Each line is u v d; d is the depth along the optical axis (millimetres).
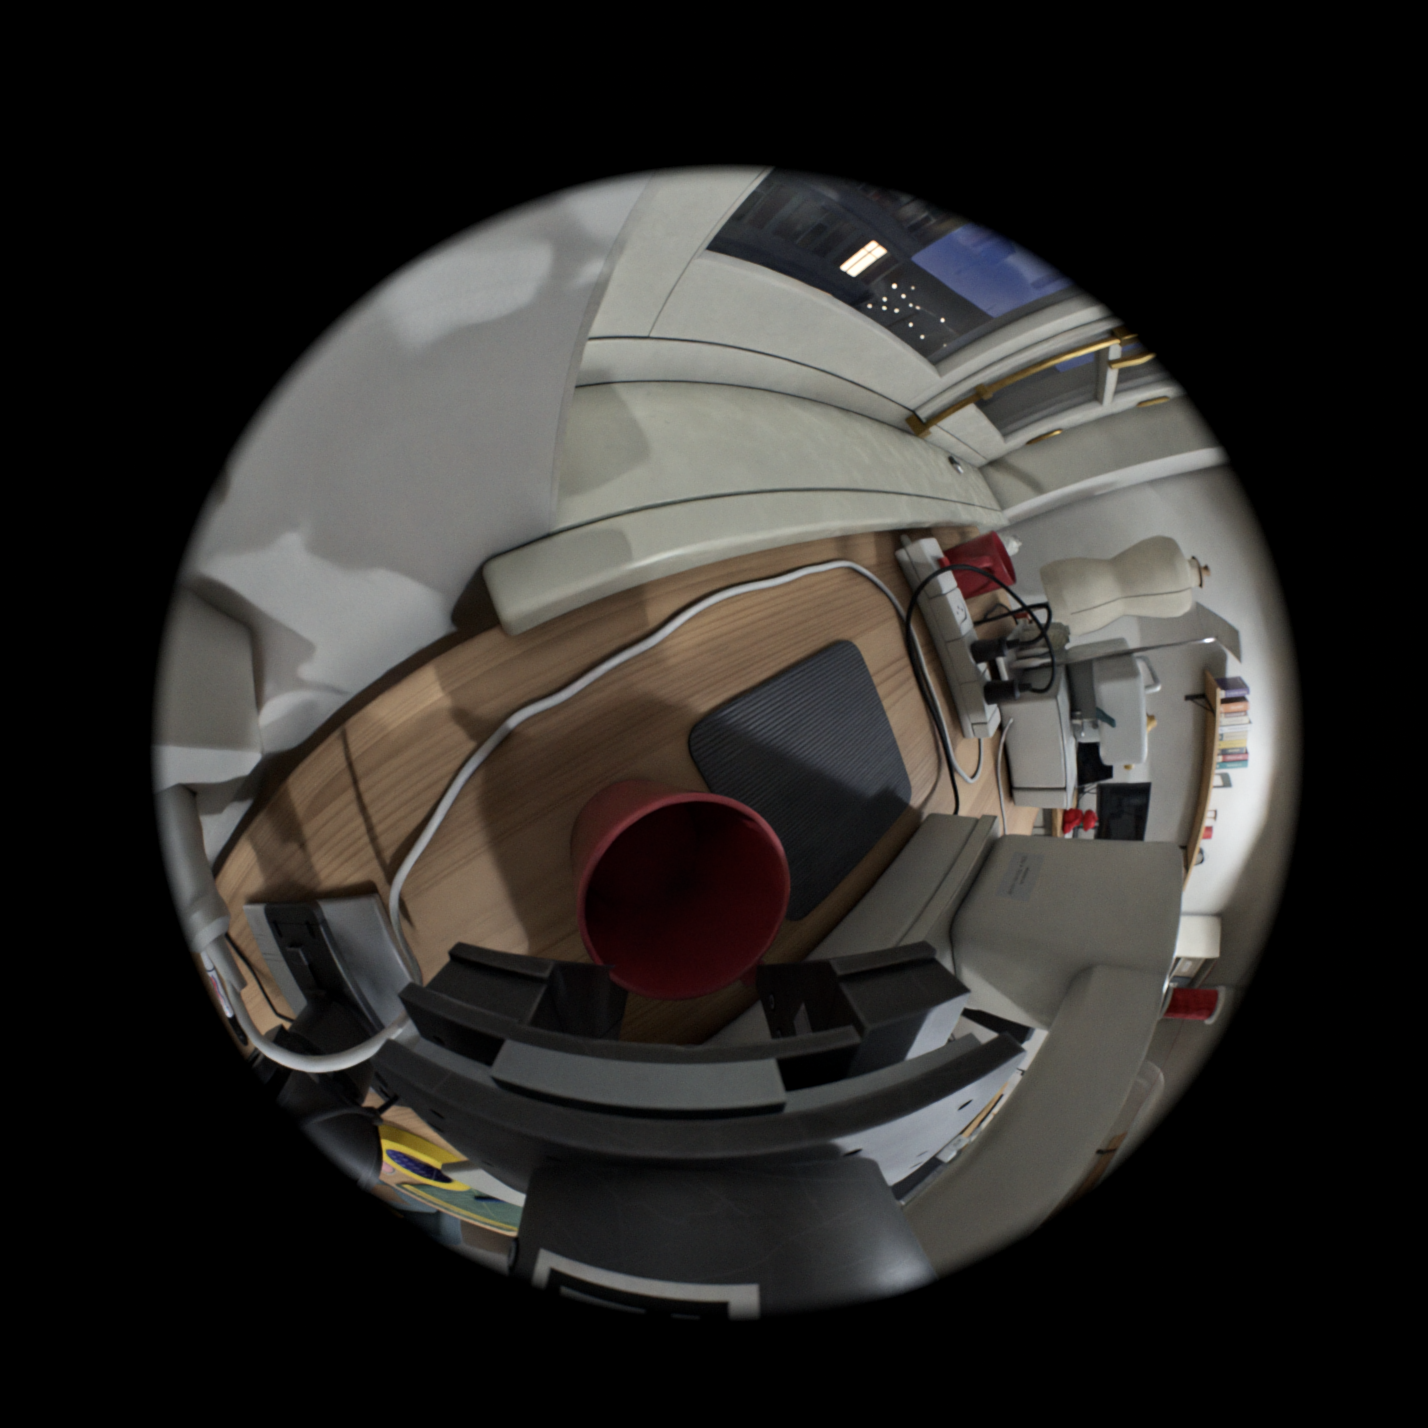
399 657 146
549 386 57
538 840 171
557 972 55
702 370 172
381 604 97
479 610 171
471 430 56
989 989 179
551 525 139
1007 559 341
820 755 258
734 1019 218
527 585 138
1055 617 744
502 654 166
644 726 203
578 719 185
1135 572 400
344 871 107
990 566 321
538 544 140
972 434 369
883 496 279
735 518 193
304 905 73
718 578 230
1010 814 475
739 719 227
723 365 172
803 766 250
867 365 190
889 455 306
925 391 238
